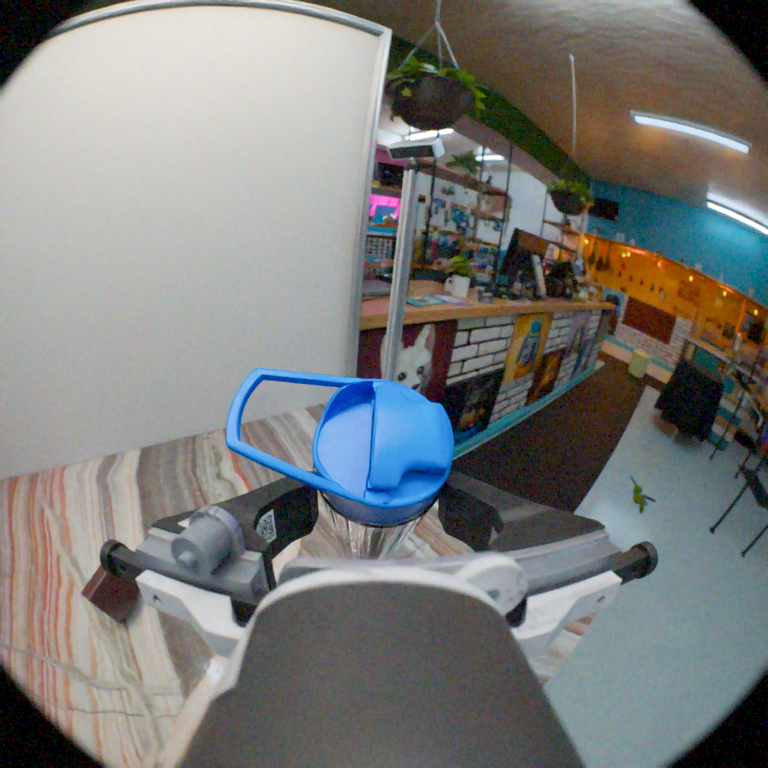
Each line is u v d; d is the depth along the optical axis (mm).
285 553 381
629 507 1352
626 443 1977
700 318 4621
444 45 1538
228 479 490
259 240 498
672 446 1928
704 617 490
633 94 1180
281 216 500
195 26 168
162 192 344
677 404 1918
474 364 1487
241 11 190
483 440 1920
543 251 1801
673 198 3020
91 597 148
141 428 488
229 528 64
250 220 469
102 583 173
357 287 652
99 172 244
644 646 545
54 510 273
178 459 503
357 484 131
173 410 525
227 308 520
